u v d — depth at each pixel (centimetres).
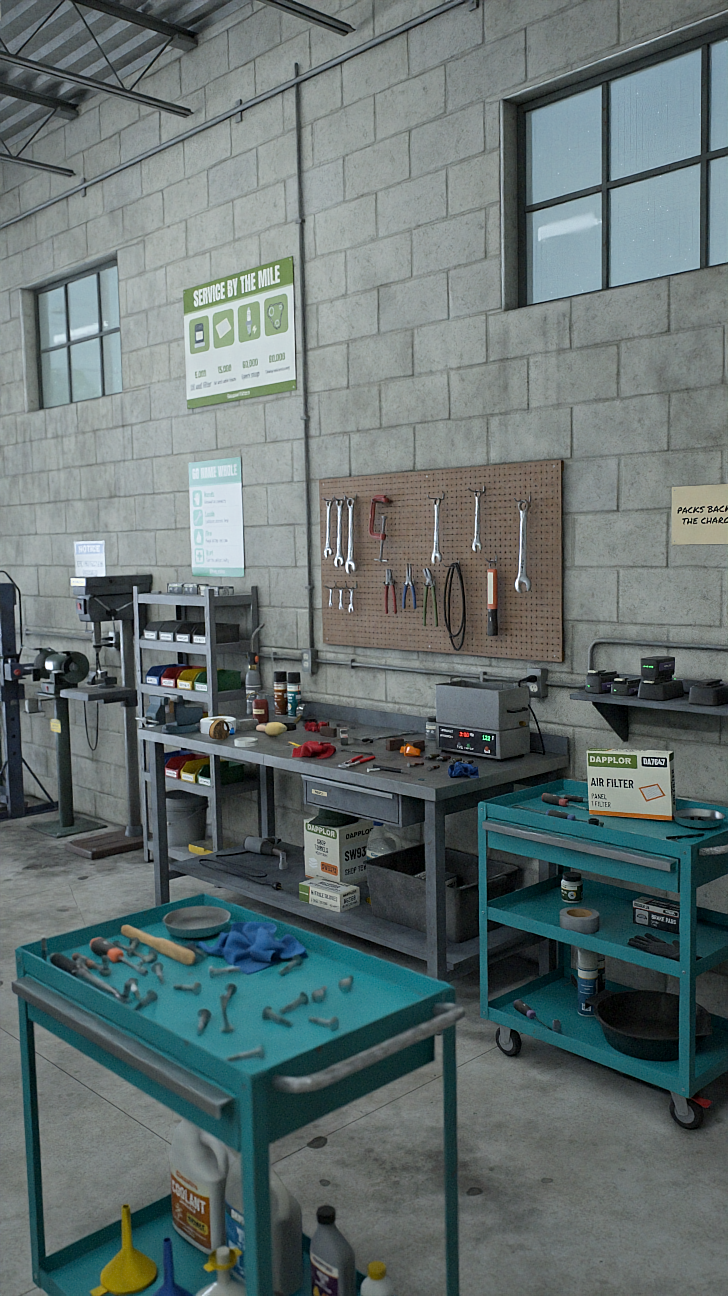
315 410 510.8
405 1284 252.2
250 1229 174.9
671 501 380.8
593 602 407.7
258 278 532.1
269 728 469.4
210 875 492.5
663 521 383.8
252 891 468.6
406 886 417.0
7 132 679.5
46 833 654.1
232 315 549.2
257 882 479.3
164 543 610.9
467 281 438.8
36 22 545.5
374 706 498.2
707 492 370.3
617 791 346.3
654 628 389.8
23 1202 286.9
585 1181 290.9
